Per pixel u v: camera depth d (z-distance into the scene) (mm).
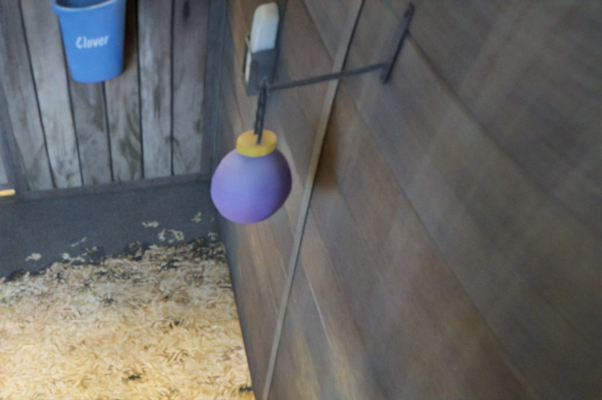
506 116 665
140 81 2855
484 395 692
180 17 2634
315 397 1364
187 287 2661
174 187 3242
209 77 2813
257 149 1004
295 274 1497
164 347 2427
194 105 2925
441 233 769
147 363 2381
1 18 2679
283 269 1627
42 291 2808
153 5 2604
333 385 1228
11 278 2920
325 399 1290
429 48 822
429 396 814
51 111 2991
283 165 1031
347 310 1121
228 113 2544
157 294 2661
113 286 2748
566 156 591
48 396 2344
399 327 895
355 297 1074
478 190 697
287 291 1575
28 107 2983
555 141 604
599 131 568
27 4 2630
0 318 2720
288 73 1510
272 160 1023
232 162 1045
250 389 2216
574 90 597
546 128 615
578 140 583
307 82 944
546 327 601
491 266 673
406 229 861
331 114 1179
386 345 946
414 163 839
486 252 681
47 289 2813
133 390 2295
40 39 2732
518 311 634
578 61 601
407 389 879
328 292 1232
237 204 1055
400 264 883
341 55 1121
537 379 614
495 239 667
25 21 2680
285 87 951
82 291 2762
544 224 606
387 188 922
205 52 2736
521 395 635
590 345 561
